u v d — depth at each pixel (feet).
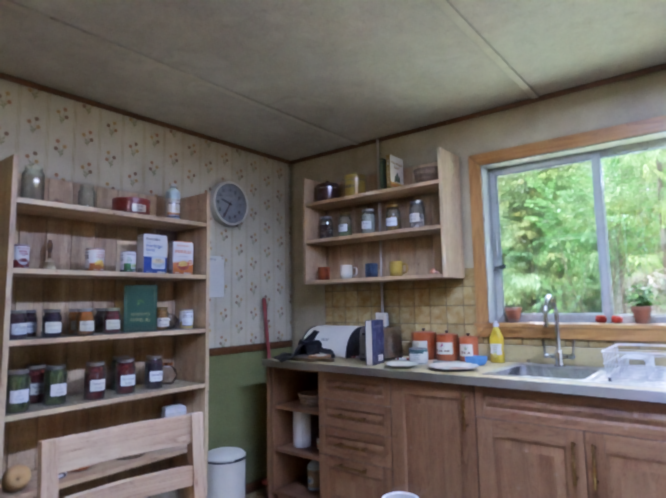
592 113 8.478
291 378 10.516
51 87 8.262
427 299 10.139
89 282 8.522
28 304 7.753
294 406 9.926
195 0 5.975
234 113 9.534
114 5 6.044
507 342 9.071
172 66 7.614
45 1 5.940
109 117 9.108
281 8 6.170
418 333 9.557
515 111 9.309
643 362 7.682
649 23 6.668
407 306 10.418
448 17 6.434
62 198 8.290
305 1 6.036
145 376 8.608
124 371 8.114
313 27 6.609
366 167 11.355
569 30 6.805
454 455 7.551
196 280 9.438
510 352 8.949
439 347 9.302
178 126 10.172
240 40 6.900
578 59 7.638
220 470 9.362
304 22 6.487
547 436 6.748
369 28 6.658
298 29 6.650
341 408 8.924
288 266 12.487
